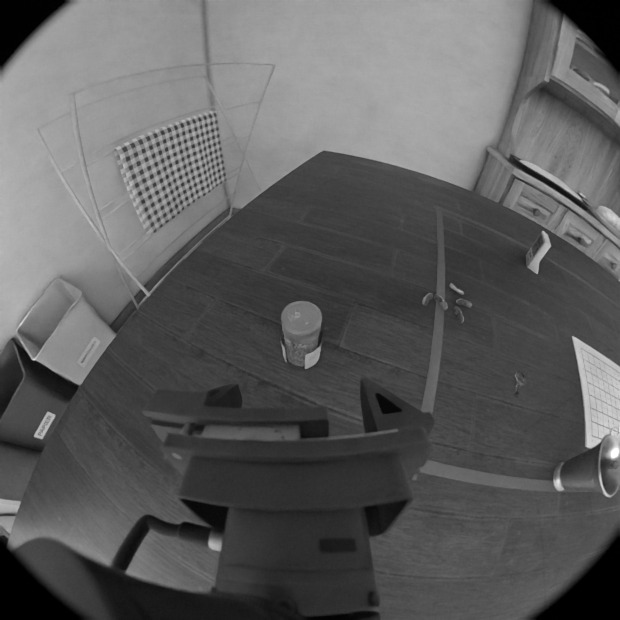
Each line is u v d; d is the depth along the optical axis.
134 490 0.151
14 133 0.244
